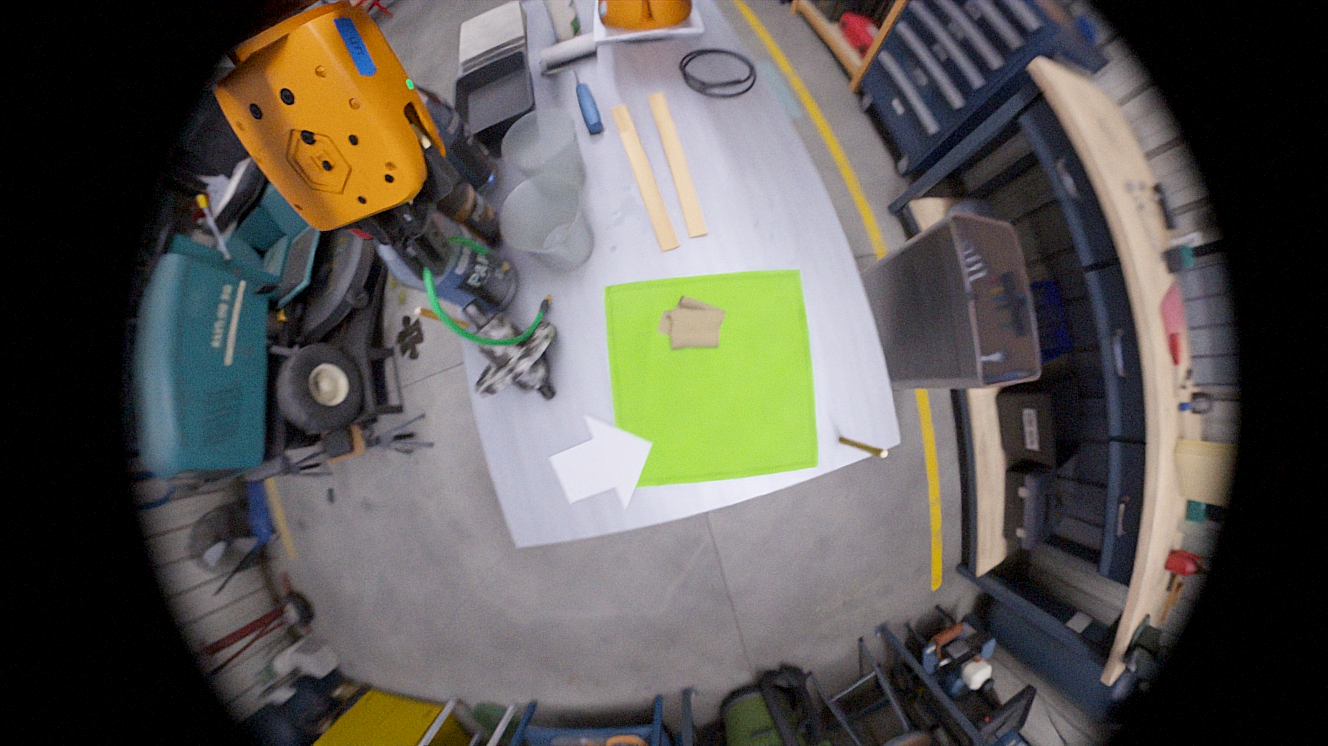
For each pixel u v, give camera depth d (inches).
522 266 15.23
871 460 46.52
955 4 18.06
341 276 35.25
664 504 15.03
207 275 15.41
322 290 35.35
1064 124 13.73
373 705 38.21
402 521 45.89
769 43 48.25
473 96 15.34
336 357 34.15
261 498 43.53
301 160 2.88
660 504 15.03
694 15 15.18
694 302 14.41
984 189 39.07
